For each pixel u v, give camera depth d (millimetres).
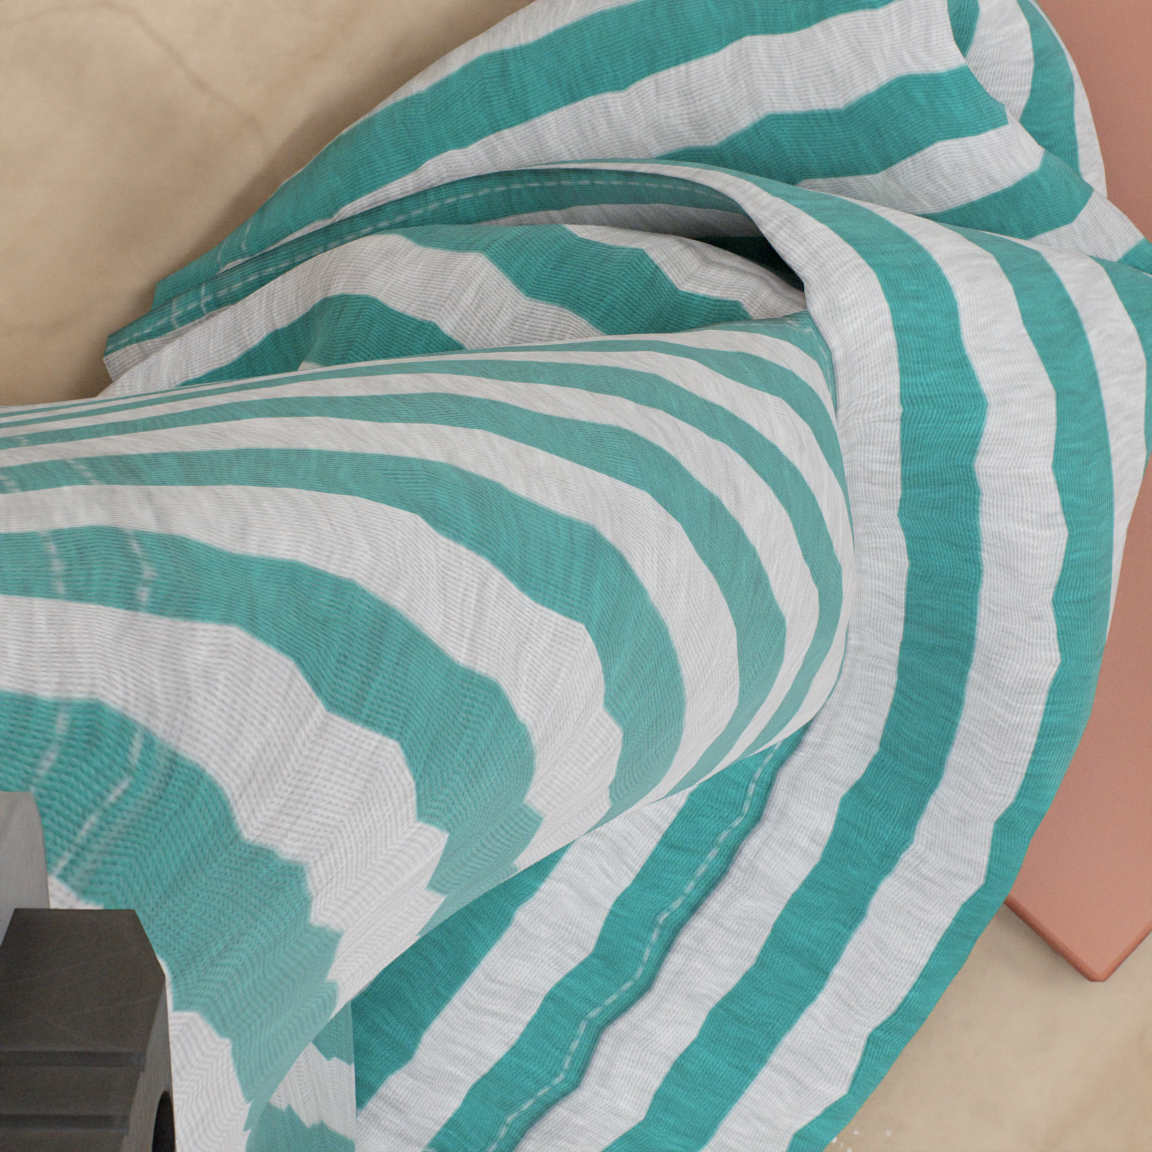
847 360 321
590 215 355
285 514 172
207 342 374
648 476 224
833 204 331
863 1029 378
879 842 376
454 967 382
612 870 381
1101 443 344
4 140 398
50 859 134
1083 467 341
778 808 380
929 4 341
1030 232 359
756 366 285
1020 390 333
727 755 285
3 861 109
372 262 350
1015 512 340
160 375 377
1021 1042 396
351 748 165
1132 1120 396
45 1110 98
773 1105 381
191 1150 192
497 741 185
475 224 361
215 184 398
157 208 398
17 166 398
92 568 153
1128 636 388
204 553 162
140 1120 101
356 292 350
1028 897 388
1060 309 339
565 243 341
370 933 192
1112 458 346
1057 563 344
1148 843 388
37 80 398
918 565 349
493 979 381
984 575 346
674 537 221
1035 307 335
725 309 325
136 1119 100
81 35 398
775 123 350
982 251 335
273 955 171
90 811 138
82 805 137
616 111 357
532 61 360
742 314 322
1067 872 388
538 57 360
